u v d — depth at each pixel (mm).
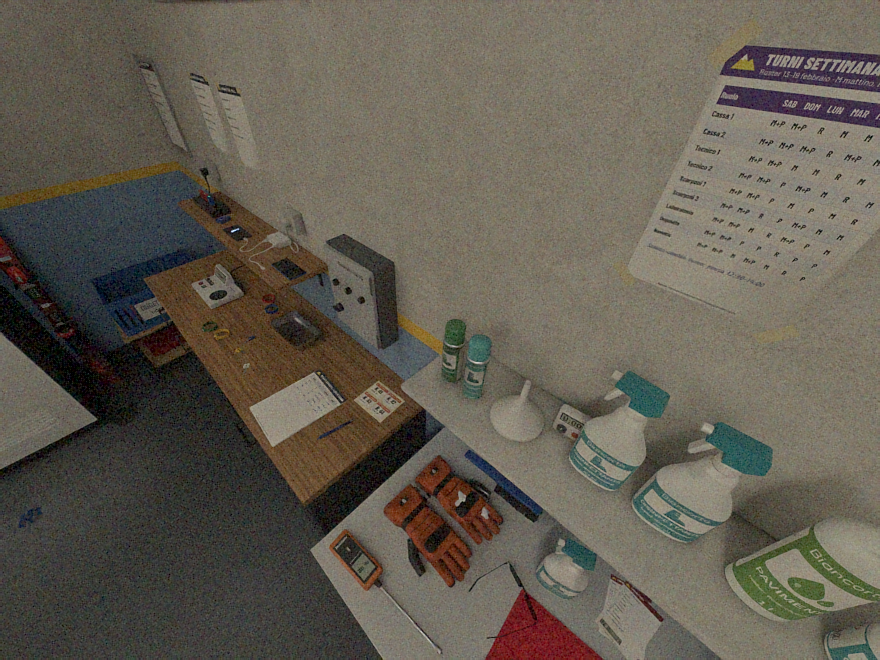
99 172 2129
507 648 841
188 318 1680
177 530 1826
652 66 433
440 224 836
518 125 588
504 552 996
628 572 574
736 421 566
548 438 755
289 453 1172
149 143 2228
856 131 347
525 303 766
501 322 849
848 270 397
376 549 999
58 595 1614
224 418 2332
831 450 492
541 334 776
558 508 648
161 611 1577
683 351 574
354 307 1202
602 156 521
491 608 902
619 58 452
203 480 2022
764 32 358
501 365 911
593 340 687
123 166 2193
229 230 1588
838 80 339
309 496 1068
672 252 515
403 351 1298
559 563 839
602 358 692
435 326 1064
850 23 320
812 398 479
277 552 1756
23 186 1936
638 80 449
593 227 581
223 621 1554
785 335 466
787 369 484
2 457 1947
